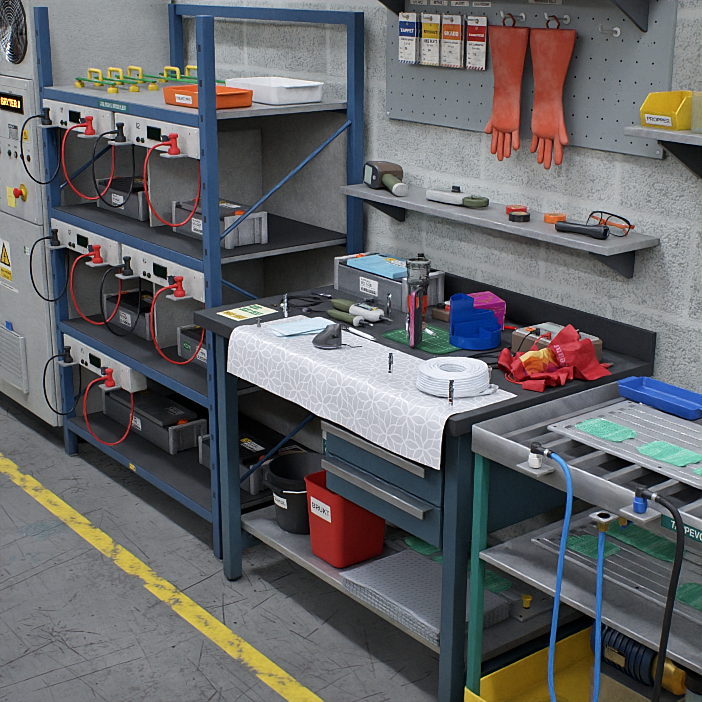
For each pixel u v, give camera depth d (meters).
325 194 4.071
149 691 3.217
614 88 3.055
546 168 3.207
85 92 4.139
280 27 4.170
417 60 3.577
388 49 3.718
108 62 4.552
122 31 4.556
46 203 4.535
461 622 2.946
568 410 2.819
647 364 3.096
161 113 3.690
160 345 4.263
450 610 2.924
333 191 4.033
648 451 2.484
